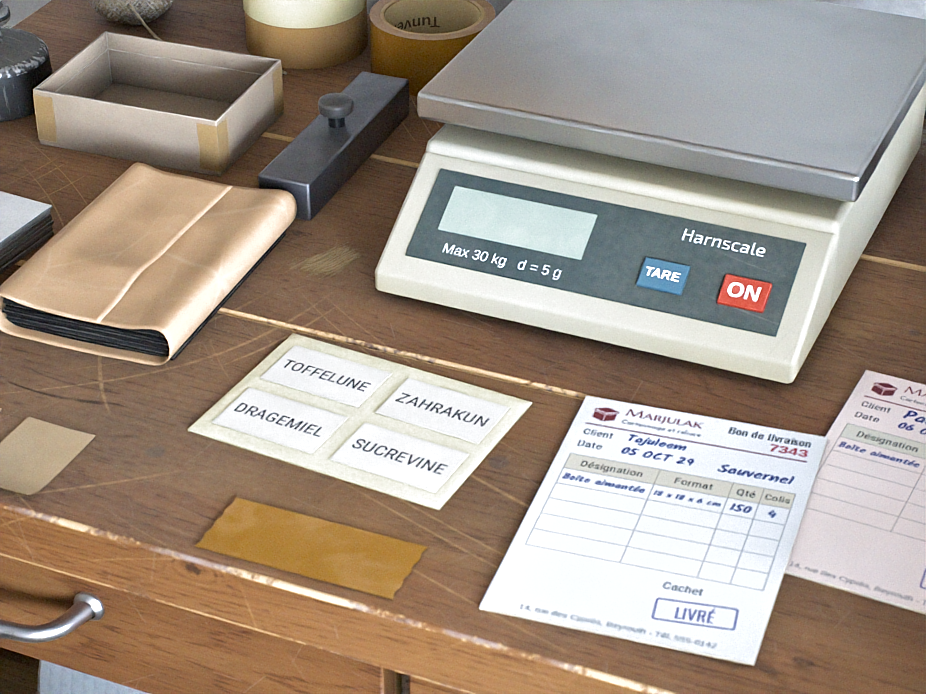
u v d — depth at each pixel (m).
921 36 1.460
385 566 1.142
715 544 1.155
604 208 1.349
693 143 1.325
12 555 1.210
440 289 1.351
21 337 1.340
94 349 1.327
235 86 1.608
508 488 1.203
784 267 1.301
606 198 1.353
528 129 1.366
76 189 1.506
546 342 1.333
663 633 1.092
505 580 1.131
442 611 1.112
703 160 1.325
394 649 1.121
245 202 1.434
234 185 1.510
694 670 1.072
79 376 1.302
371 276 1.402
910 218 1.467
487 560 1.148
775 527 1.167
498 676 1.099
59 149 1.558
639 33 1.465
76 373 1.305
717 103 1.372
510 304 1.334
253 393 1.282
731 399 1.279
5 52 1.591
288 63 1.672
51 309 1.321
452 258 1.356
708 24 1.478
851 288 1.388
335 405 1.272
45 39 1.722
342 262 1.418
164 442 1.242
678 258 1.320
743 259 1.310
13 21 1.955
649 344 1.306
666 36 1.461
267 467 1.221
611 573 1.135
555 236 1.347
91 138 1.545
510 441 1.242
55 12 1.767
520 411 1.266
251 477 1.213
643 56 1.433
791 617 1.107
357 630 1.125
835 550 1.152
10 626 1.254
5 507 1.192
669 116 1.357
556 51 1.441
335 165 1.486
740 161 1.315
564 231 1.347
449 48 1.610
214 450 1.235
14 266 1.415
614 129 1.343
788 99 1.377
